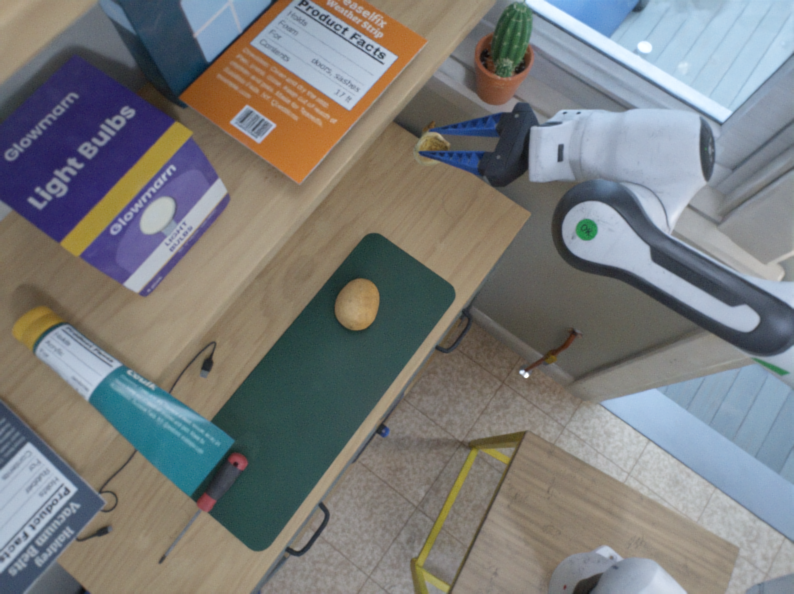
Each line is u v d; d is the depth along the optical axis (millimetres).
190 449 455
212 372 974
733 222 767
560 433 1833
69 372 447
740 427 1851
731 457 1818
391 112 559
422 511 1754
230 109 520
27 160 406
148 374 477
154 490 916
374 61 539
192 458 454
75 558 884
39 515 434
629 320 1222
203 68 537
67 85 425
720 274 528
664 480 1797
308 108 523
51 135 412
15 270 501
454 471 1791
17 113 417
